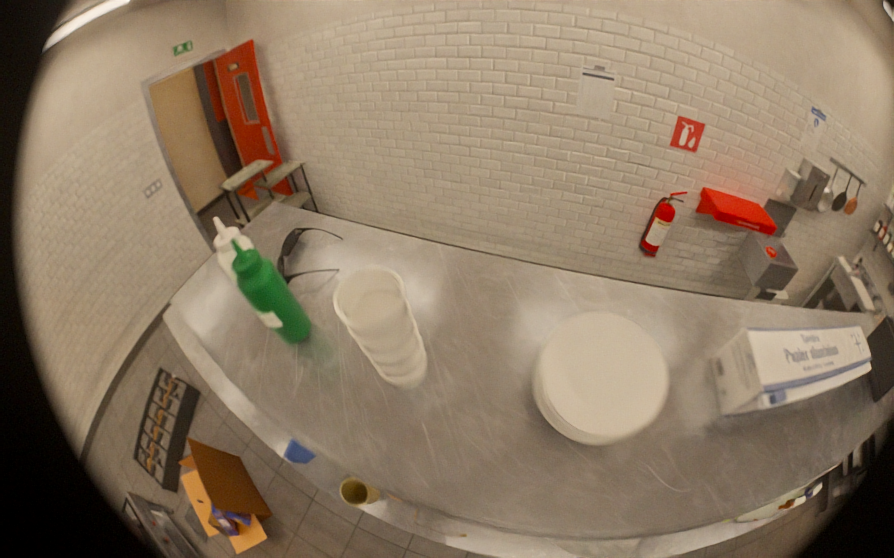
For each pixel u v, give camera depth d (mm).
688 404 245
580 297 408
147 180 1296
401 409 271
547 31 1256
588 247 2030
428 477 208
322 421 244
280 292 285
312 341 332
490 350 341
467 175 1982
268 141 2152
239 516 436
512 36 1328
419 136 1902
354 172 2306
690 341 322
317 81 1839
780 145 1033
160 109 1854
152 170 1336
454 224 2307
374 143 2053
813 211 998
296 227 539
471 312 390
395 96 1759
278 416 234
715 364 274
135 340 1080
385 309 236
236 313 347
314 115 2054
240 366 275
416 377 282
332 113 1990
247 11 1520
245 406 583
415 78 1642
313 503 806
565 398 244
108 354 680
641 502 159
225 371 261
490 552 345
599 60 1262
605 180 1674
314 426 236
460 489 198
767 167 1155
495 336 358
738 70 950
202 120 2621
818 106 727
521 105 1564
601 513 160
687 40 1002
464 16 1322
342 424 246
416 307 395
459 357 332
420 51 1520
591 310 387
